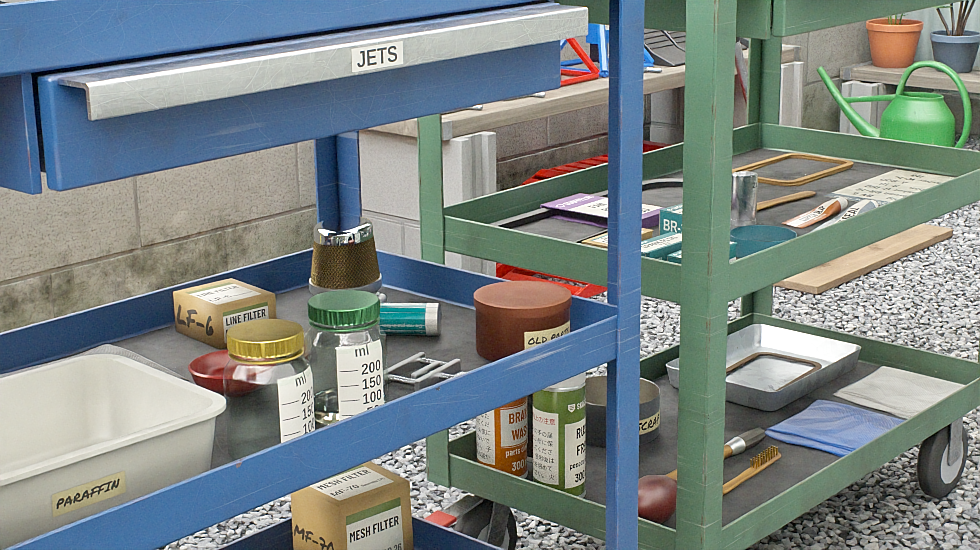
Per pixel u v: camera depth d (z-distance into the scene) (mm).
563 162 3915
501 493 1958
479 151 3079
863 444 2110
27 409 1283
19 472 1089
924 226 3779
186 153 1098
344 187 1791
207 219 3111
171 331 1628
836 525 2247
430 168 1912
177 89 1041
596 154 4009
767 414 2233
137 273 3006
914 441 2121
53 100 1012
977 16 4845
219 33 1109
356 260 1647
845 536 2225
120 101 1009
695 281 1683
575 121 3922
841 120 4776
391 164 3149
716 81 1611
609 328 1520
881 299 3294
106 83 999
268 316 1604
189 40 1091
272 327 1290
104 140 1046
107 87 1000
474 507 2037
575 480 1950
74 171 1033
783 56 3864
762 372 2398
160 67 1049
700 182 1650
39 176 1032
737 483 1993
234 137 1127
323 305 1346
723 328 1704
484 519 2033
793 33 1701
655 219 2018
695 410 1721
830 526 2250
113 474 1152
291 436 1278
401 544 1776
